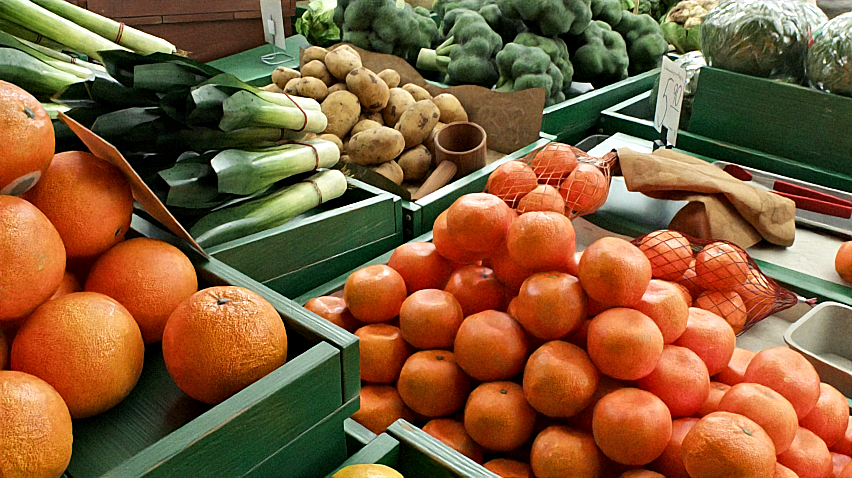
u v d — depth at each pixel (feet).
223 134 2.984
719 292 2.930
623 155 3.451
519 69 4.415
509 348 2.156
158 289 1.805
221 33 5.494
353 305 2.456
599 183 3.258
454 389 2.238
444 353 2.307
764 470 1.769
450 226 2.380
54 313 1.583
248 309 1.661
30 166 1.638
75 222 1.761
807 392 2.077
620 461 1.946
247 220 2.841
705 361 2.226
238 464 1.538
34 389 1.425
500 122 4.235
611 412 1.942
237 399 1.528
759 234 3.415
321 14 5.428
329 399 1.706
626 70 5.173
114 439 1.645
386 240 3.282
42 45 4.125
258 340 1.642
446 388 2.220
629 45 5.484
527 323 2.173
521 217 2.266
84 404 1.592
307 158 3.123
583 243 3.649
